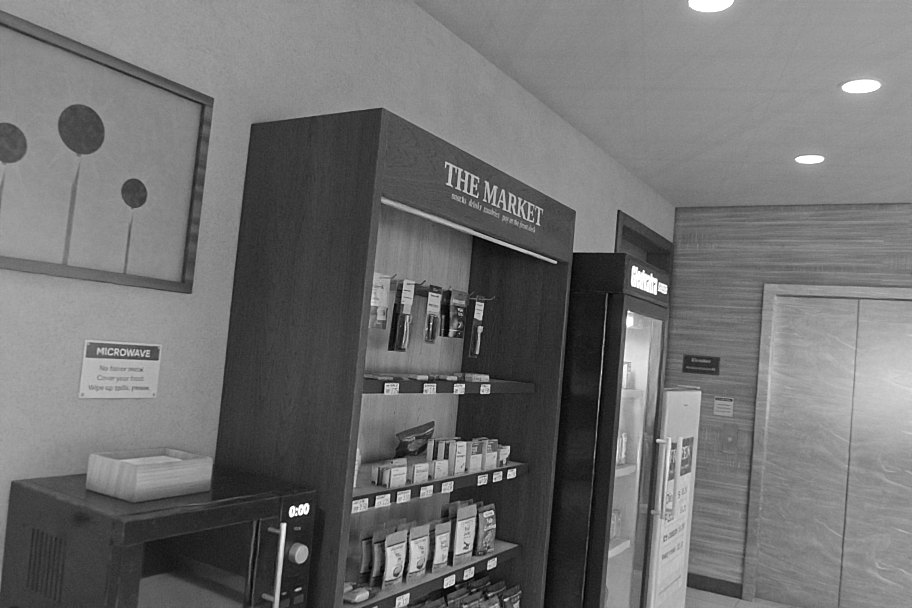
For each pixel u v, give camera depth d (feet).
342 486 5.546
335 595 5.485
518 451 9.025
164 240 5.752
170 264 5.810
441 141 6.424
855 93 9.819
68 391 5.167
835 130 11.414
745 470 16.593
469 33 9.170
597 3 8.082
